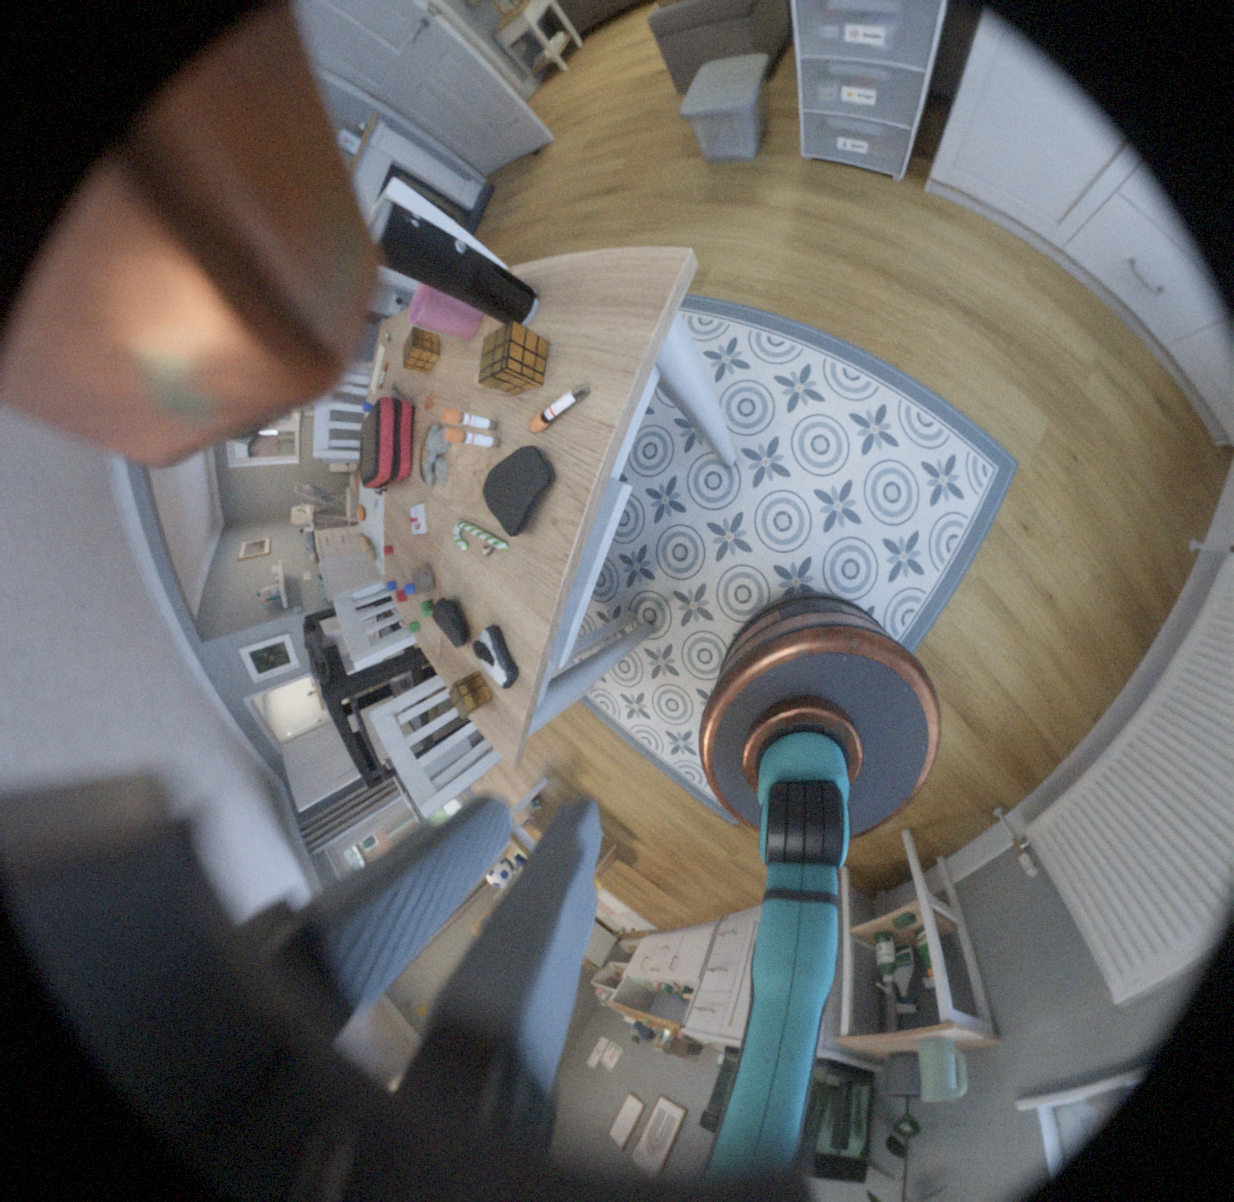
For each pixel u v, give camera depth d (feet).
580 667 2.406
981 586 1.473
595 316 0.691
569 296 0.707
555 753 5.605
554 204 2.387
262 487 6.697
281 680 5.643
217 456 4.205
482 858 0.220
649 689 3.927
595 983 5.809
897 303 1.168
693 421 1.585
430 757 2.485
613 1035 4.048
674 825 4.375
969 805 1.667
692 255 0.493
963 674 1.704
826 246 1.271
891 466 1.791
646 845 4.938
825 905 0.660
